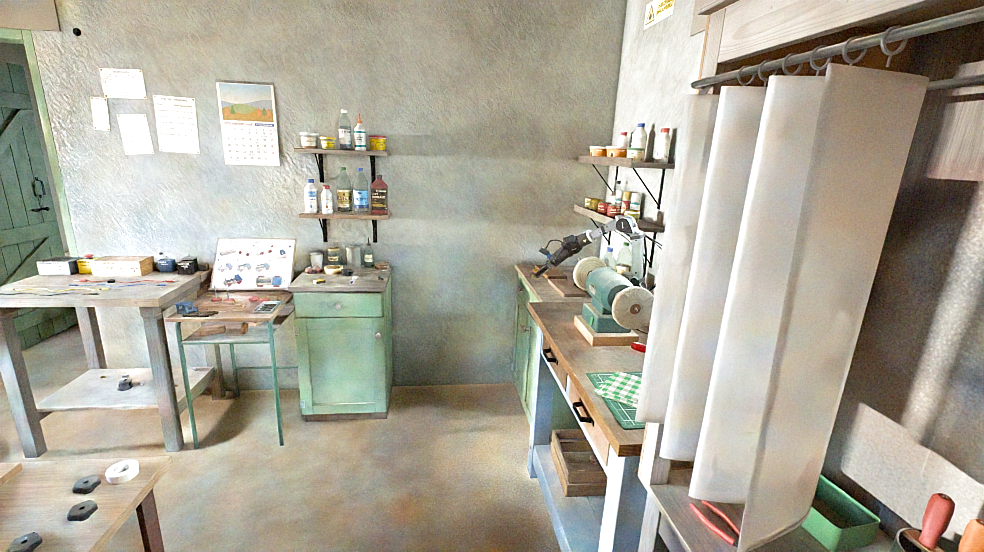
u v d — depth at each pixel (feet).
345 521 6.340
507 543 6.086
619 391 4.325
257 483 6.982
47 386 9.438
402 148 8.643
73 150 7.978
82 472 3.049
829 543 2.841
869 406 3.122
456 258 9.363
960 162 2.592
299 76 8.095
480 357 10.048
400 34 8.109
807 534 2.976
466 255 9.372
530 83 8.606
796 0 2.020
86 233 8.371
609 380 4.544
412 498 6.804
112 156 8.078
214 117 8.107
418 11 8.044
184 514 6.351
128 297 6.793
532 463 7.234
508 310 9.823
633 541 4.033
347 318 7.940
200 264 8.313
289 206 8.679
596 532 5.523
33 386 9.418
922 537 2.502
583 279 6.226
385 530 6.217
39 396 9.068
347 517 6.409
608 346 5.400
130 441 7.832
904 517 2.889
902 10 1.596
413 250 9.207
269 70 8.011
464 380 10.155
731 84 2.625
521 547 6.033
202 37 7.751
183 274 8.049
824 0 1.876
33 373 9.928
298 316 7.821
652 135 7.434
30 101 10.928
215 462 7.402
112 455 7.471
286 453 7.683
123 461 3.084
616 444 3.621
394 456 7.714
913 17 2.564
